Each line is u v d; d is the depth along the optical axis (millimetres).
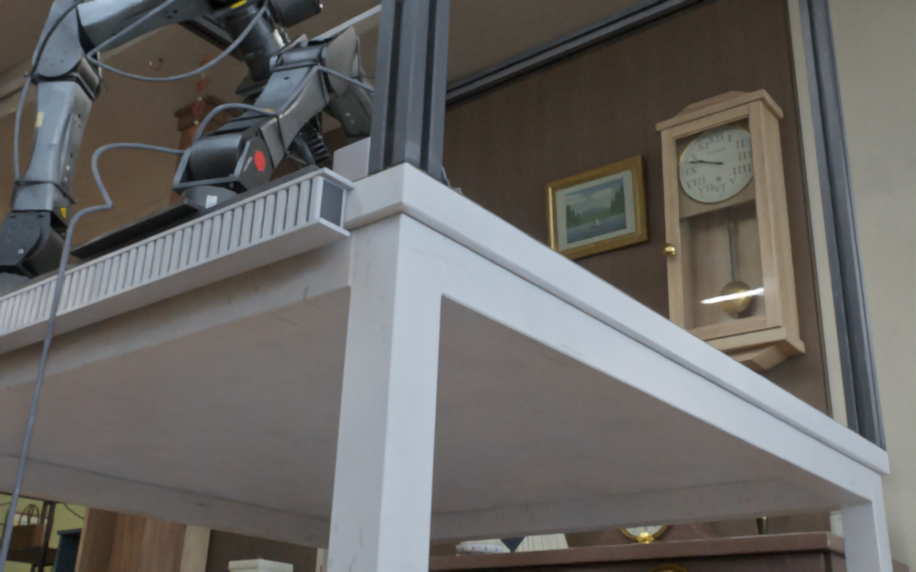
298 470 1557
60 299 917
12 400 1049
